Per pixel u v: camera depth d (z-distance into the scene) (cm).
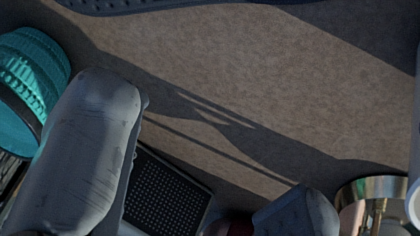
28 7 30.6
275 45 25.1
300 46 24.4
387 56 22.4
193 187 41.0
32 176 5.0
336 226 8.4
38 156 5.4
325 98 26.9
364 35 22.0
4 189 267.0
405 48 21.5
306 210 8.2
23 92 27.8
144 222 36.8
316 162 32.5
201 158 38.3
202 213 40.4
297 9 22.5
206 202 41.1
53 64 31.3
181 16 26.0
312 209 8.2
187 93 31.7
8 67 28.1
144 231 36.5
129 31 28.7
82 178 5.1
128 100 6.5
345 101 26.4
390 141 27.6
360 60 23.4
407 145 27.2
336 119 28.0
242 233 41.2
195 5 24.1
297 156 32.8
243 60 27.0
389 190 29.5
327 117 28.2
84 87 6.2
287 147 32.4
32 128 28.1
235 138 34.0
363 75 24.2
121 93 6.5
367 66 23.5
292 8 22.5
